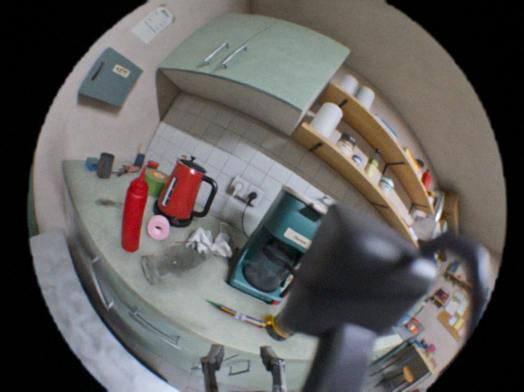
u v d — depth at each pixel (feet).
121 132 1.272
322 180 2.374
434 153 1.790
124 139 1.432
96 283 0.509
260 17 0.734
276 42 0.953
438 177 2.177
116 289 0.591
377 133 1.743
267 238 1.522
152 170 1.699
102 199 0.765
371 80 1.742
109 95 0.525
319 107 2.106
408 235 1.992
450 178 1.624
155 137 2.143
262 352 0.285
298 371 0.836
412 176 1.789
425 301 2.151
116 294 0.612
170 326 0.626
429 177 1.820
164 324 0.628
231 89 1.379
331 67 1.047
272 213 1.139
